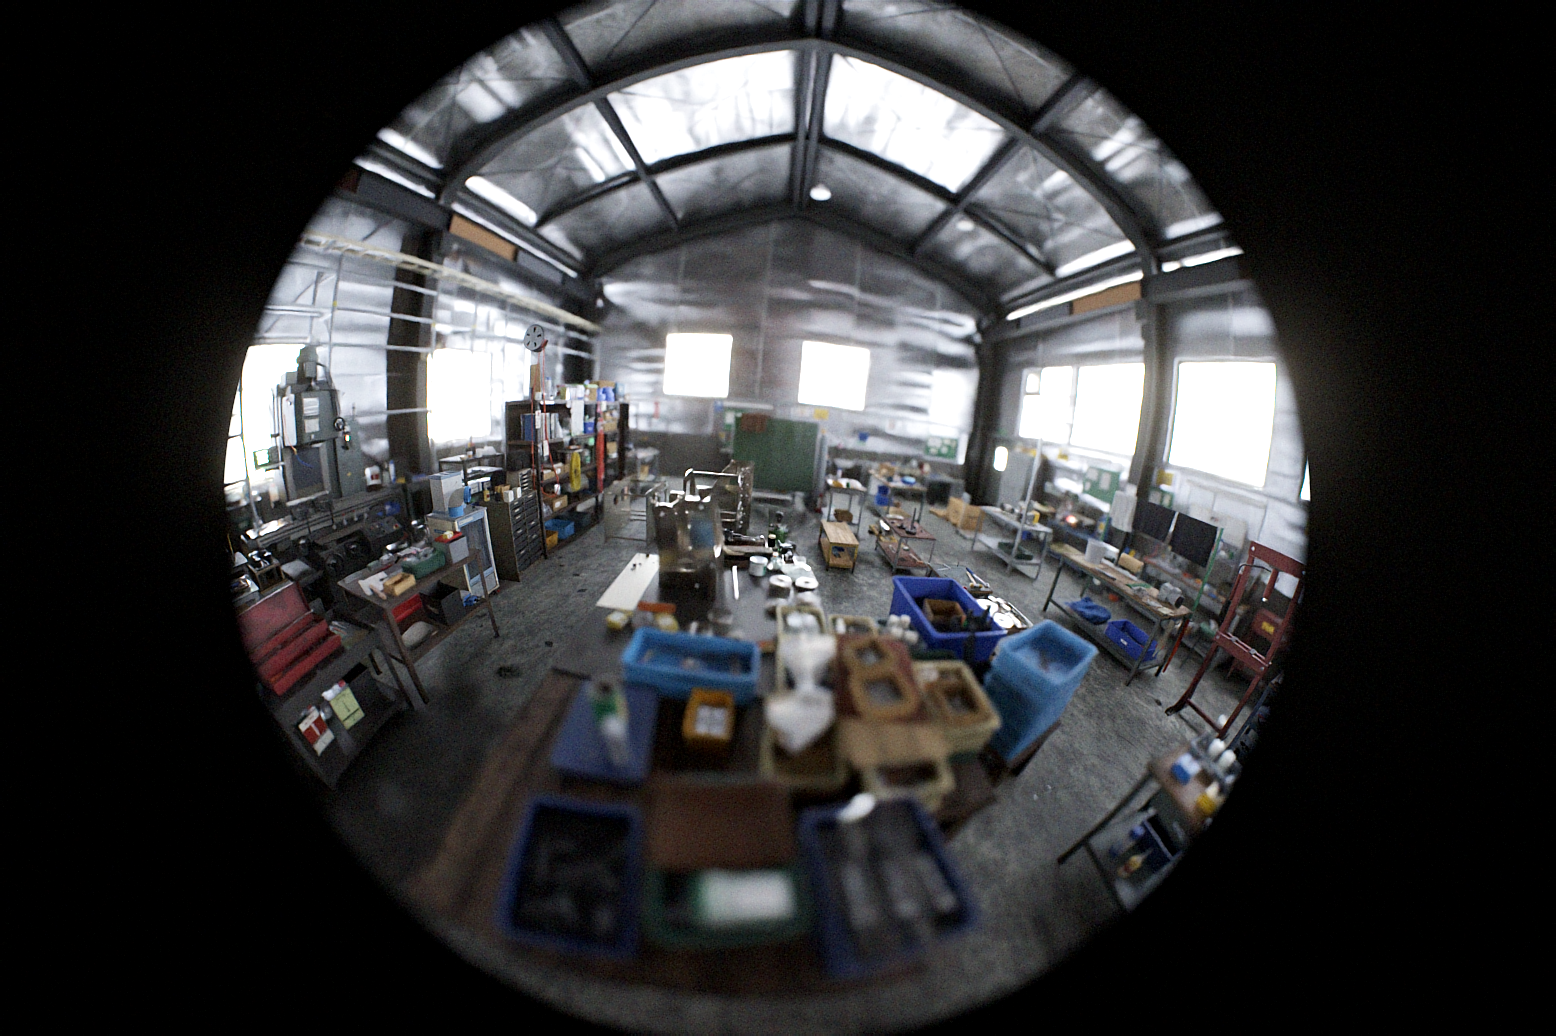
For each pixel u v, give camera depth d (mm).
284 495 1513
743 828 727
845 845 702
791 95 3605
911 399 9191
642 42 1949
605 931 433
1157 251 2561
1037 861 933
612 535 4904
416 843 687
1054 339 5945
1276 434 1337
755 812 777
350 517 2121
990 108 2370
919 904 462
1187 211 1601
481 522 2688
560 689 1376
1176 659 2232
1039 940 520
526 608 2875
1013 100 2097
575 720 1133
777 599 2393
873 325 8669
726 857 637
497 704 1749
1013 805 1318
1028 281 6215
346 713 940
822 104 3795
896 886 540
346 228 1590
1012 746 1237
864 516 7278
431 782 1039
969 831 1226
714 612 2197
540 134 3070
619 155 4384
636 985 335
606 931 434
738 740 1280
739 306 8663
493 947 435
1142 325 3197
